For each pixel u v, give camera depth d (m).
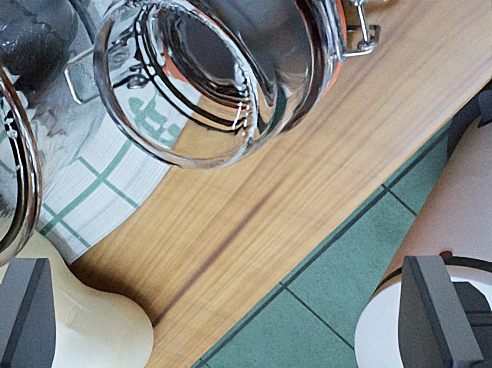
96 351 0.458
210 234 0.447
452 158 1.287
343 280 1.654
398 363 1.082
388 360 1.087
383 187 1.518
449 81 0.351
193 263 0.462
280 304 1.753
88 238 0.486
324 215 0.410
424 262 0.183
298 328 1.763
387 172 0.383
